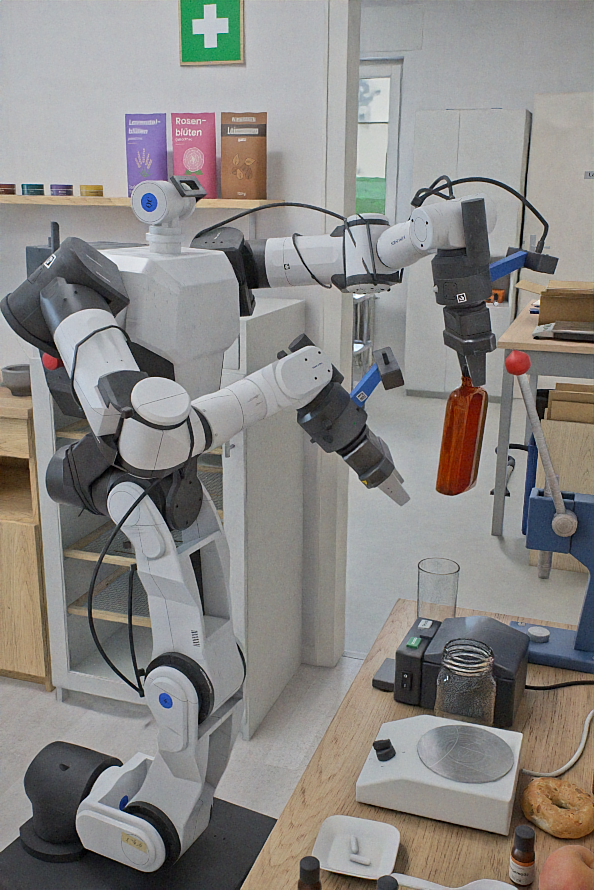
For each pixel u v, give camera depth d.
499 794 1.035
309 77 2.498
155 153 2.580
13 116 2.817
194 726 1.604
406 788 1.065
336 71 2.456
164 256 1.432
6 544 2.670
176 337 1.414
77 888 1.790
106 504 1.615
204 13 2.538
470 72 6.452
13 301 1.311
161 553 1.549
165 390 1.181
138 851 1.732
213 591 1.679
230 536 2.378
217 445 1.242
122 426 1.209
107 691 2.645
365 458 1.380
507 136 6.075
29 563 2.661
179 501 1.575
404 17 6.489
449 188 1.465
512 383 3.878
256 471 2.401
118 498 1.559
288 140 2.561
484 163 6.164
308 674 2.903
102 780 1.843
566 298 4.173
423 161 6.289
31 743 2.535
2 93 2.809
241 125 2.498
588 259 6.329
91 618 1.528
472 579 3.620
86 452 1.597
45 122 2.787
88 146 2.762
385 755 1.109
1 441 2.581
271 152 2.585
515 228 6.207
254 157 2.492
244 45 2.533
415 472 4.974
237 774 2.408
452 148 6.206
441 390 6.661
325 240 1.634
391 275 1.603
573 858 0.904
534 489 1.418
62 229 2.863
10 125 2.828
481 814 1.042
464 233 1.353
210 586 1.679
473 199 1.344
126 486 1.551
